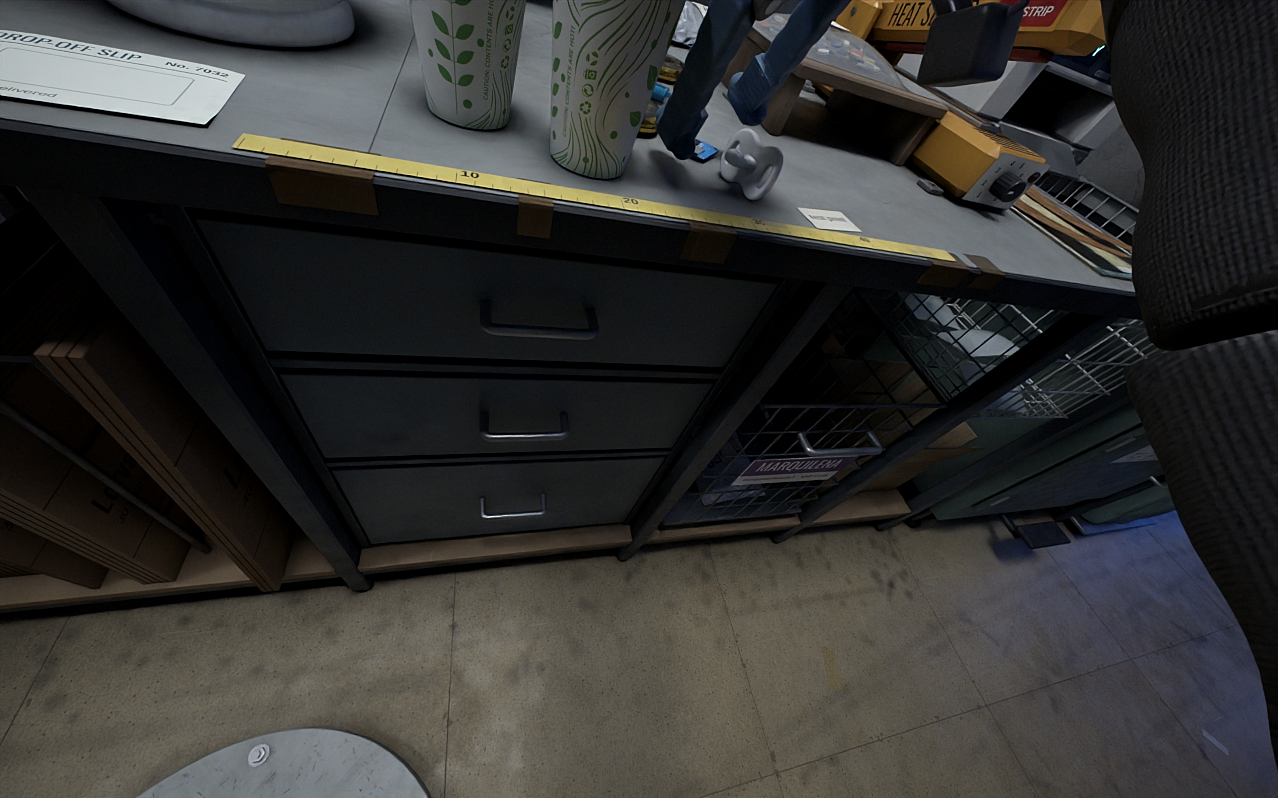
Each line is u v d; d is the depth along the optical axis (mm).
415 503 650
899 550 1220
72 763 609
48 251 433
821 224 335
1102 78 702
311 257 315
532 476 651
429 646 800
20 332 459
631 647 887
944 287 370
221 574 676
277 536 655
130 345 326
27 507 447
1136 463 1012
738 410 541
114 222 245
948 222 426
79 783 600
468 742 731
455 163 250
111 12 257
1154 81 77
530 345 429
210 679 698
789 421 1143
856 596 1093
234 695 694
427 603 843
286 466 463
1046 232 489
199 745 651
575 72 236
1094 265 454
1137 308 457
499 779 712
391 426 491
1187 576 1464
